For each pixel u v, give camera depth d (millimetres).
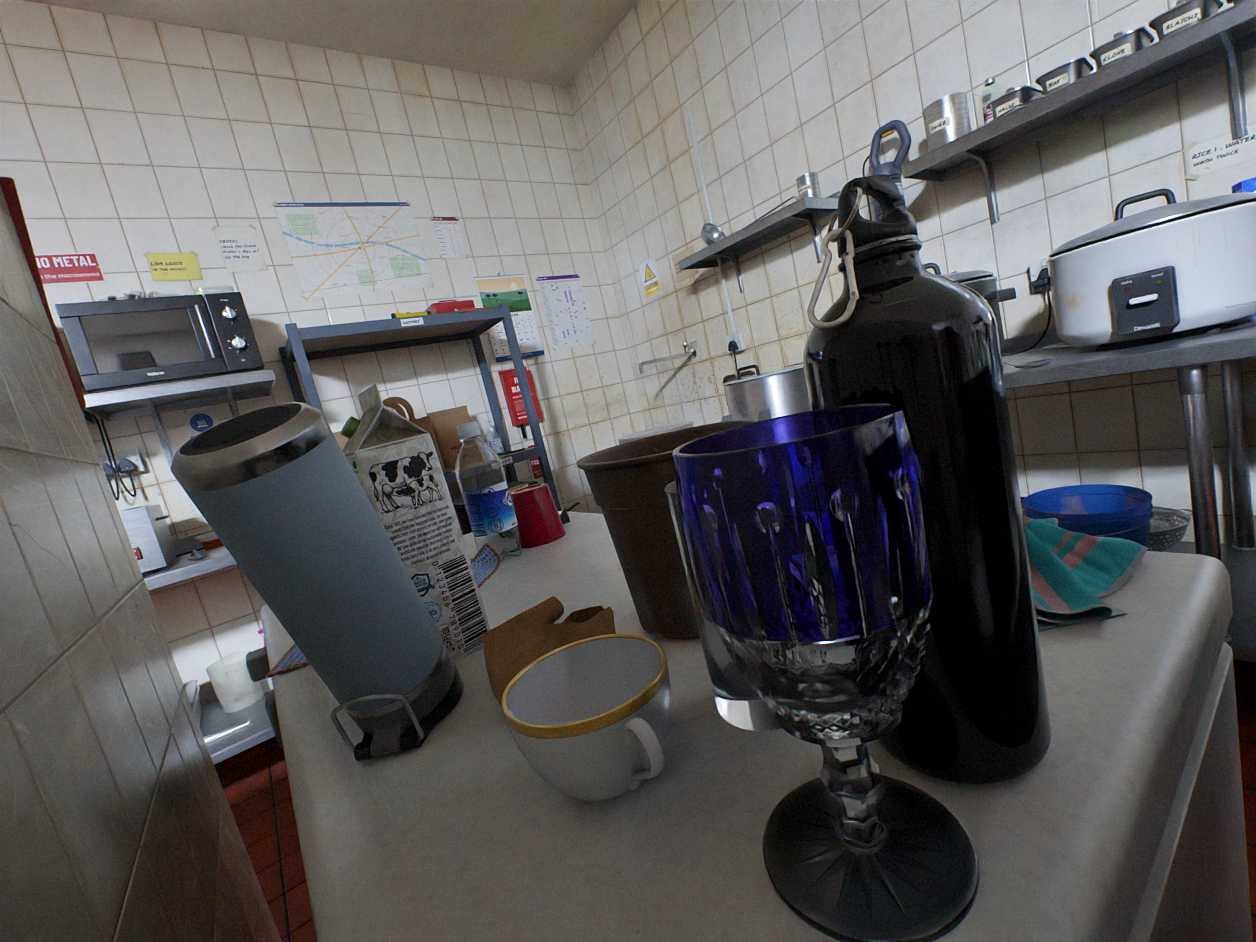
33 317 781
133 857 499
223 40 2260
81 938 369
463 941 225
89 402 1680
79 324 1688
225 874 795
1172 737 258
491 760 345
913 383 212
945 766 240
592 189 3313
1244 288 1089
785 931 199
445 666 405
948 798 239
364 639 346
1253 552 1451
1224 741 347
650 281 3126
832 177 2157
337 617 332
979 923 186
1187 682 286
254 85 2322
